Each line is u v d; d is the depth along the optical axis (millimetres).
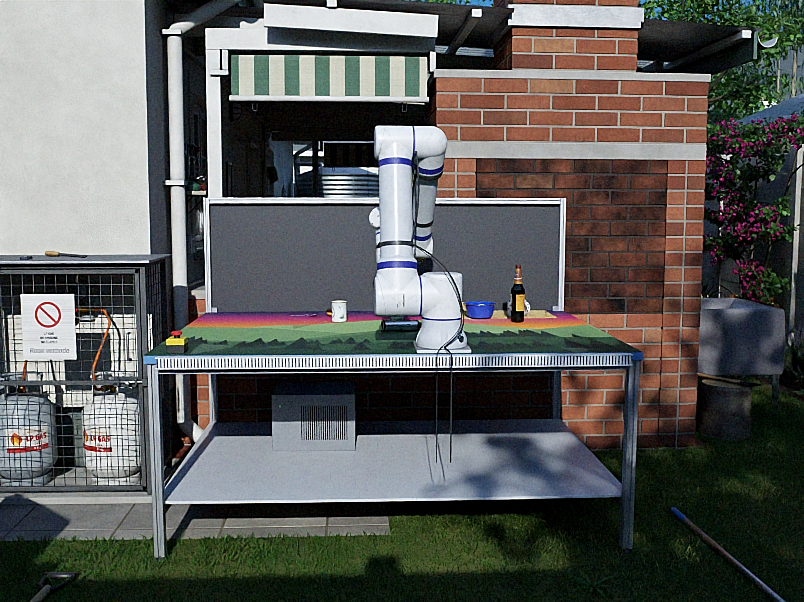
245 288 4391
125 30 4069
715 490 4027
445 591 2972
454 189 4488
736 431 4863
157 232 4350
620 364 3163
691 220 4589
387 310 3171
